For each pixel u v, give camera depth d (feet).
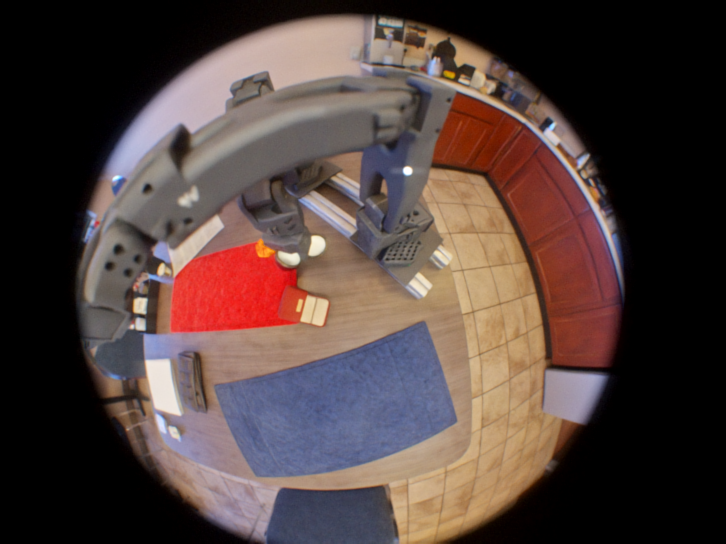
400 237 0.768
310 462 0.710
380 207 0.513
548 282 2.863
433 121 0.186
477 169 4.160
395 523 0.590
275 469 0.678
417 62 1.839
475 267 3.656
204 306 0.961
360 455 0.729
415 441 0.746
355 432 0.776
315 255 1.008
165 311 0.958
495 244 3.847
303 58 1.736
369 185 0.478
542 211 2.625
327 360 0.890
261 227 0.590
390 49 1.331
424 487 2.210
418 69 1.598
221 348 0.904
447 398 0.814
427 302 0.980
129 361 0.908
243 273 1.019
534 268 3.472
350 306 0.978
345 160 1.306
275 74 2.015
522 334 3.182
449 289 1.000
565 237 2.079
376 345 0.910
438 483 2.212
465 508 1.668
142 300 0.822
